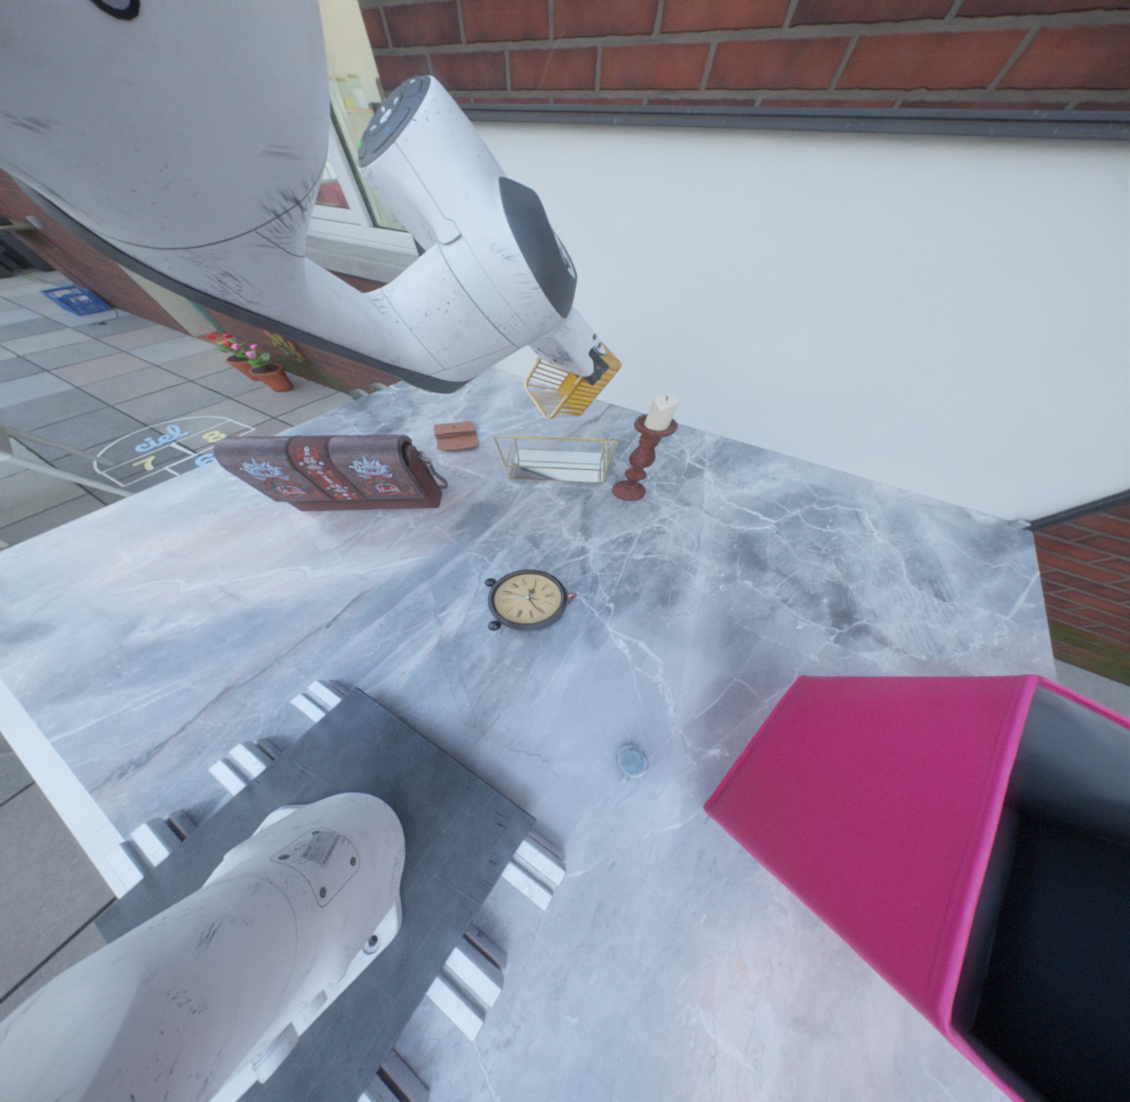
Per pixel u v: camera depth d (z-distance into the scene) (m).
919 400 0.602
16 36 0.052
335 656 0.494
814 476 0.777
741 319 0.632
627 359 0.818
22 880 0.895
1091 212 0.379
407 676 0.478
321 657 0.492
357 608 0.543
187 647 0.498
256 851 0.273
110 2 0.052
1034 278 0.435
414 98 0.182
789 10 0.516
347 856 0.284
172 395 2.451
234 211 0.093
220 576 0.575
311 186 0.097
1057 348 0.474
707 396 0.797
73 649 0.492
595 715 0.452
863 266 0.499
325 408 2.384
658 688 0.475
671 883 0.352
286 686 0.466
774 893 0.349
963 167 0.394
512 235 0.199
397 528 0.651
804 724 0.388
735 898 0.346
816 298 0.555
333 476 0.541
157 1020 0.147
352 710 0.412
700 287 0.621
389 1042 0.264
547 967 0.316
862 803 0.261
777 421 0.764
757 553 0.631
